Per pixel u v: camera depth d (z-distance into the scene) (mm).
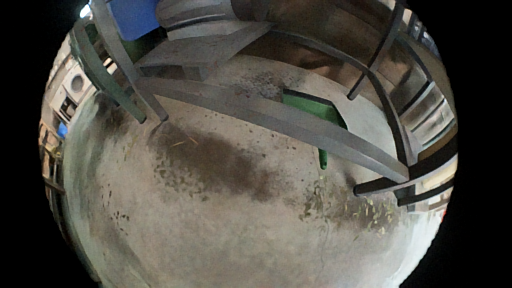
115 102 428
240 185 289
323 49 335
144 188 270
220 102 155
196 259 191
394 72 240
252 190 285
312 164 313
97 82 253
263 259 199
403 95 269
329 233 217
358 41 271
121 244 153
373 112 429
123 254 133
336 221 231
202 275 166
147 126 378
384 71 283
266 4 177
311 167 309
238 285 156
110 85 190
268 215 255
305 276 159
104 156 307
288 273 172
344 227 218
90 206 174
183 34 215
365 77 316
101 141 345
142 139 351
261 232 235
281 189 285
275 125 152
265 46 527
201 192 279
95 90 778
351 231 206
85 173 244
